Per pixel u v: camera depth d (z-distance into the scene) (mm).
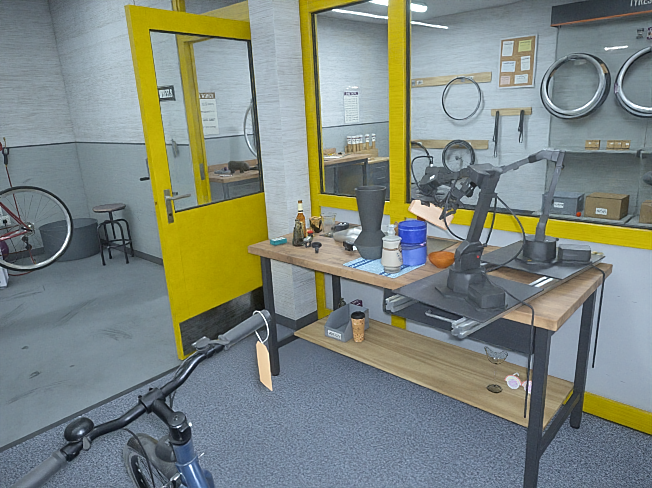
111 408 2588
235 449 2224
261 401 2582
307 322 3459
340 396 2590
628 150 5137
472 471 2019
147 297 4155
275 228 3269
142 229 5128
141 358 3109
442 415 2389
